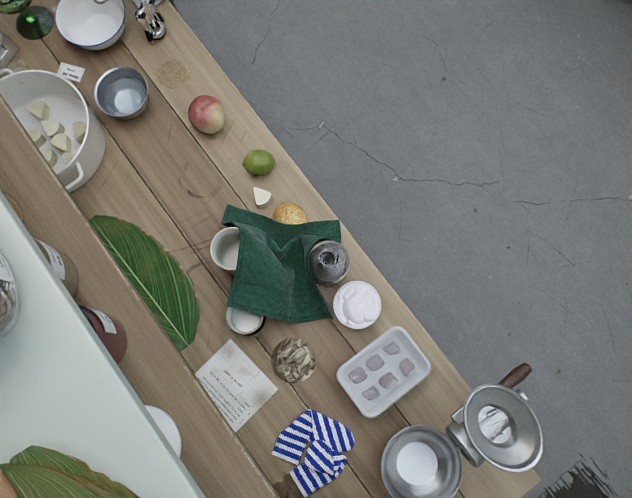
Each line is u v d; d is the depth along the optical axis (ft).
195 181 4.233
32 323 1.679
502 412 3.424
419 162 7.295
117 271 2.707
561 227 7.128
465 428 3.251
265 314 3.808
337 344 4.003
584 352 6.836
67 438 1.617
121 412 1.630
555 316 6.918
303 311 4.032
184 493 1.588
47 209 2.766
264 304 3.815
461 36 7.630
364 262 4.114
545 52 7.582
